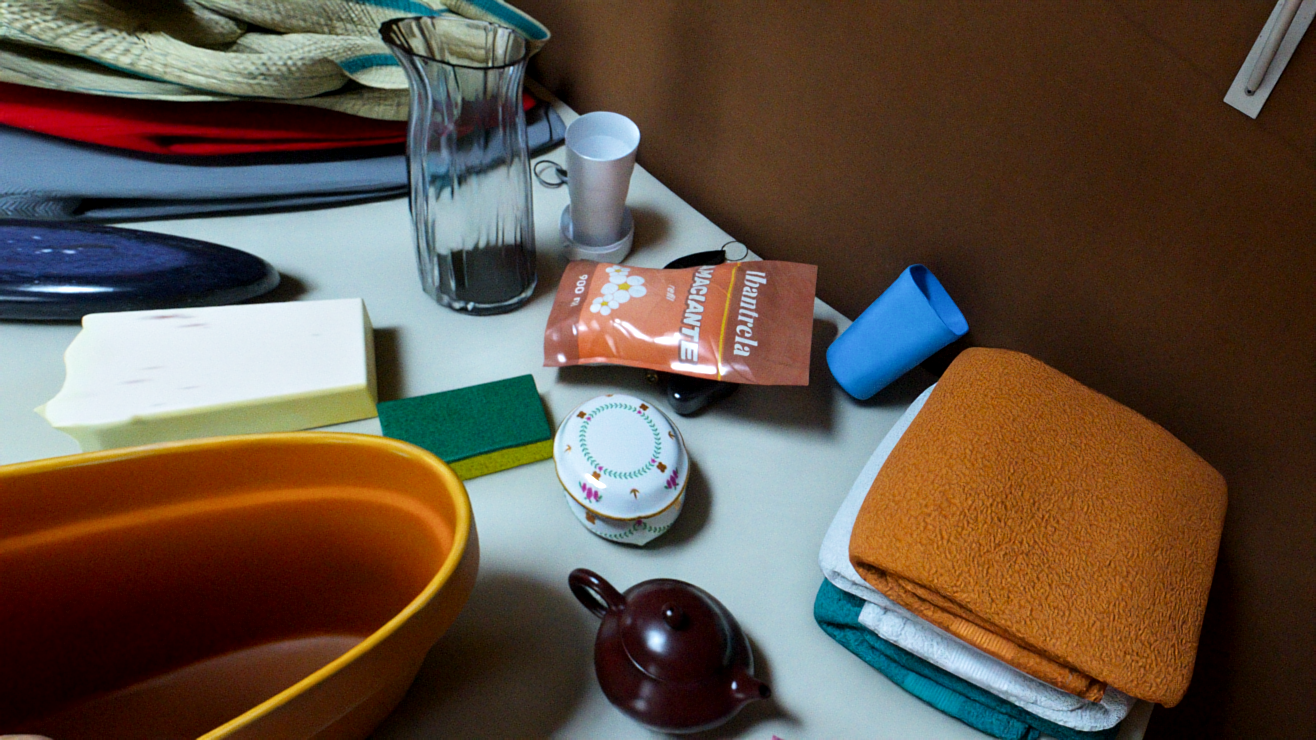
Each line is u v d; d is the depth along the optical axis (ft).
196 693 0.950
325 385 1.172
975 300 2.161
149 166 1.400
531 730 1.020
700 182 2.211
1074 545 1.533
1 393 1.154
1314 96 1.760
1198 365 2.103
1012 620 1.341
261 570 0.938
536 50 1.945
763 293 1.848
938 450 1.547
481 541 1.170
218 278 1.266
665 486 1.359
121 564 0.881
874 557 1.315
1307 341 2.012
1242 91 1.767
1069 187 1.967
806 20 1.916
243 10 1.443
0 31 1.368
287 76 1.428
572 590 1.127
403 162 1.619
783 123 2.059
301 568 0.952
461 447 1.206
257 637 0.980
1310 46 1.717
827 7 1.890
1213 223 1.932
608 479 1.265
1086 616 1.417
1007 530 1.470
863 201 2.106
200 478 0.868
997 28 1.834
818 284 2.261
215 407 1.116
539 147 1.945
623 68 2.106
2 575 0.848
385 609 0.997
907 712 1.443
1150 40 1.779
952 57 1.885
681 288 1.713
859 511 1.405
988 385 1.749
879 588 1.352
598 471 1.261
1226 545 2.348
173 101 1.459
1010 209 2.024
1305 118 1.785
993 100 1.911
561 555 1.233
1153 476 1.783
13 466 0.809
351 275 1.415
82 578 0.875
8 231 1.241
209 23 1.430
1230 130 1.830
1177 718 2.794
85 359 1.126
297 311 1.245
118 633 0.919
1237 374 2.091
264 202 1.445
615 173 1.716
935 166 2.017
